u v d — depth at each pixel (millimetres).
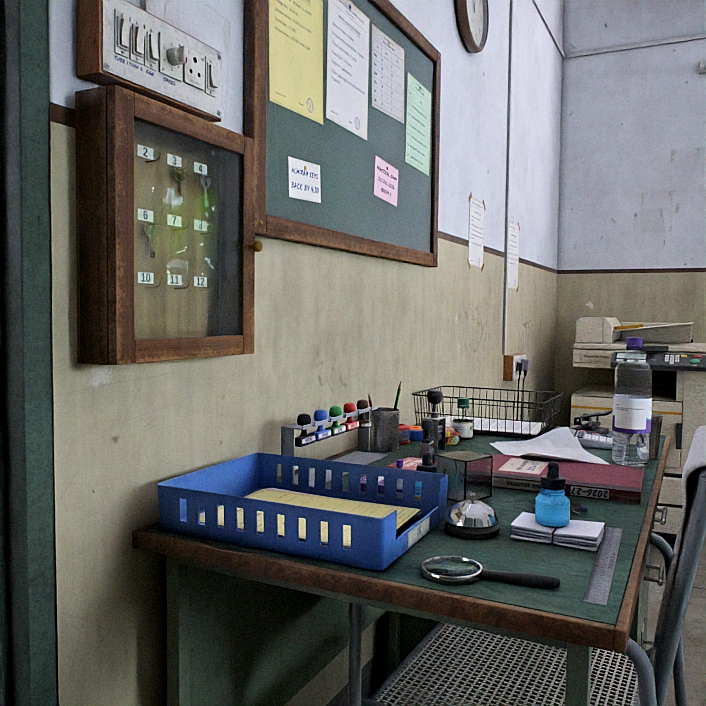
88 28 916
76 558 960
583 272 4053
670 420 3188
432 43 2127
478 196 2620
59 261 917
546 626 765
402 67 1882
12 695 914
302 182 1434
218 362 1231
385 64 1782
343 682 1730
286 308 1427
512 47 2949
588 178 4017
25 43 858
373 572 887
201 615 1110
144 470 1074
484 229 2708
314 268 1525
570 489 1272
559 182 4089
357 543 897
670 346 3200
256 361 1337
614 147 3945
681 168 3794
